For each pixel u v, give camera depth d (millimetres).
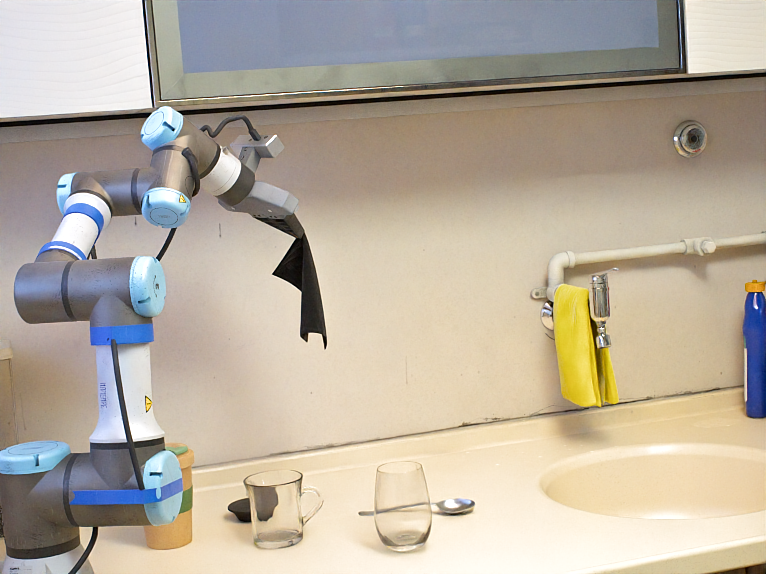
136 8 1775
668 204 2360
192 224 2096
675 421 2352
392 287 2211
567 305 2187
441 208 2225
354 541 1789
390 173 2191
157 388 2103
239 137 1856
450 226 2233
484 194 2247
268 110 2097
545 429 2301
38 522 1507
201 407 2128
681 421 2348
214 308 2119
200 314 2113
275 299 2150
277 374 2163
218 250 2113
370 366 2212
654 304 2370
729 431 2248
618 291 2345
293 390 2174
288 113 2108
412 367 2236
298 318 2165
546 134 2273
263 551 1775
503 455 2200
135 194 1669
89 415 2073
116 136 2046
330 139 2154
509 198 2263
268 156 1806
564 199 2295
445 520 1855
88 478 1493
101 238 2053
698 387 2415
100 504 1488
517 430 2284
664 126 2343
